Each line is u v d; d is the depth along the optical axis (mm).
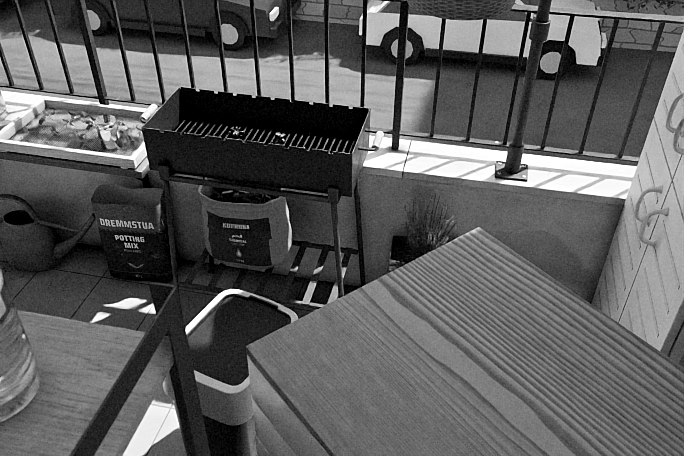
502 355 1222
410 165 2152
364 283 2415
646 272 1693
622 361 1215
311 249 2438
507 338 1255
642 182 1853
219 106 2069
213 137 1827
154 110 1998
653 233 1682
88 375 668
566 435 1091
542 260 2242
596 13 1838
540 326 1281
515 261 1429
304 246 2339
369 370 1191
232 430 1623
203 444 817
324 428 1095
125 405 640
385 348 1232
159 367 677
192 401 759
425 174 2118
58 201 2569
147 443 1971
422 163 2162
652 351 1235
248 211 2065
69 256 2627
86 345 699
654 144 1790
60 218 2624
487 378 1180
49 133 2271
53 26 2237
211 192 2208
